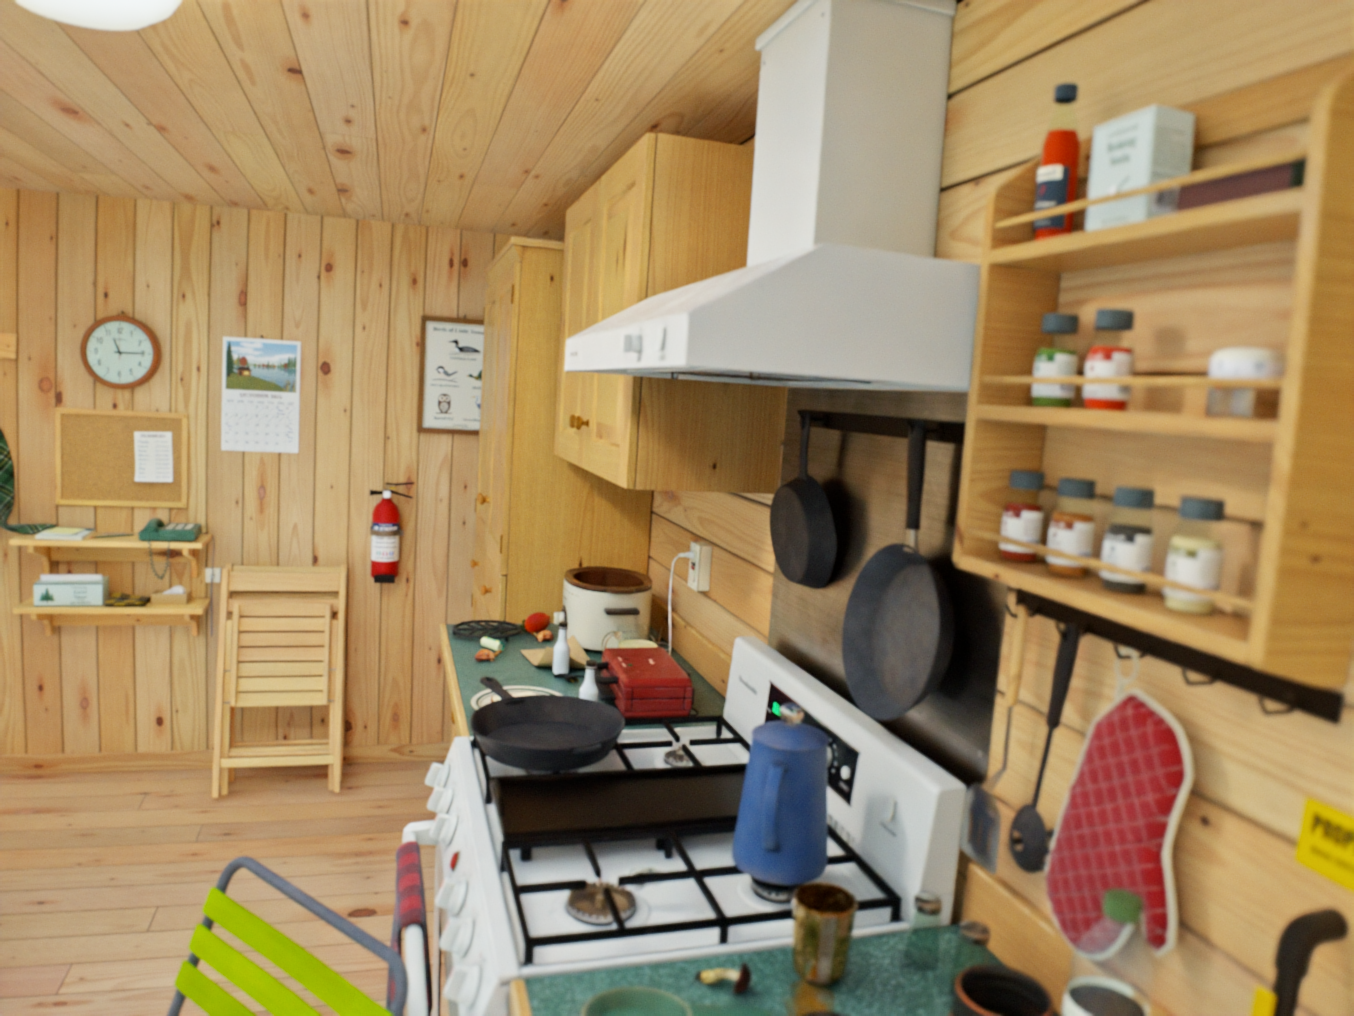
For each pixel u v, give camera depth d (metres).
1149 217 0.881
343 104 2.036
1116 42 1.019
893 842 1.277
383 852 3.093
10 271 3.223
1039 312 1.104
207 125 2.259
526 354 2.651
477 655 2.275
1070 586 0.945
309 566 3.659
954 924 1.225
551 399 2.688
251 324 3.484
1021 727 1.154
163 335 3.400
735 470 1.876
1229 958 0.849
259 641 3.488
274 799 3.416
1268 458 0.829
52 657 3.424
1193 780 0.897
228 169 2.758
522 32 1.562
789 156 1.398
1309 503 0.708
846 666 1.455
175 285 3.390
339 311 3.570
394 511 3.626
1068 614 1.070
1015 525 1.072
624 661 2.033
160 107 2.112
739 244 1.818
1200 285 0.907
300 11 1.509
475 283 3.705
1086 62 1.066
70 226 3.261
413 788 3.607
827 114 1.294
